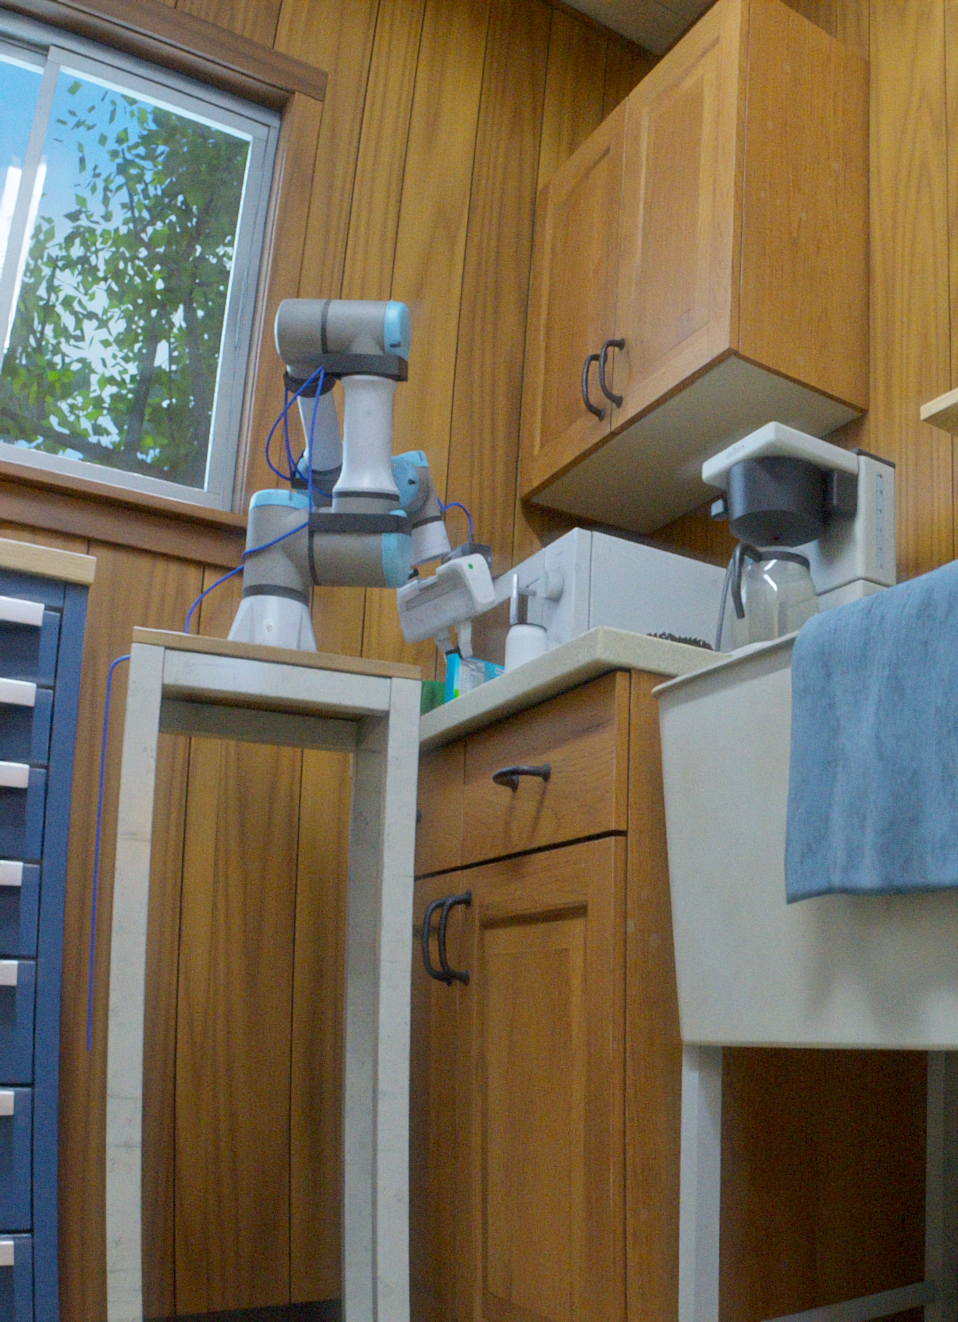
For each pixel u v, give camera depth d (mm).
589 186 2283
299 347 1461
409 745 1446
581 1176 1383
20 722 1288
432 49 2315
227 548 1933
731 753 1243
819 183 2034
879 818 1018
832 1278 1538
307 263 2090
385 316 1477
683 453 2197
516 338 2415
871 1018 1078
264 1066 1906
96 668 1766
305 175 2083
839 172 2074
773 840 1188
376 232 2199
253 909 1923
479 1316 1558
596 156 2275
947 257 1958
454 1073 1652
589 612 1882
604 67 2640
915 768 1010
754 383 1957
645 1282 1336
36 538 1707
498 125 2421
